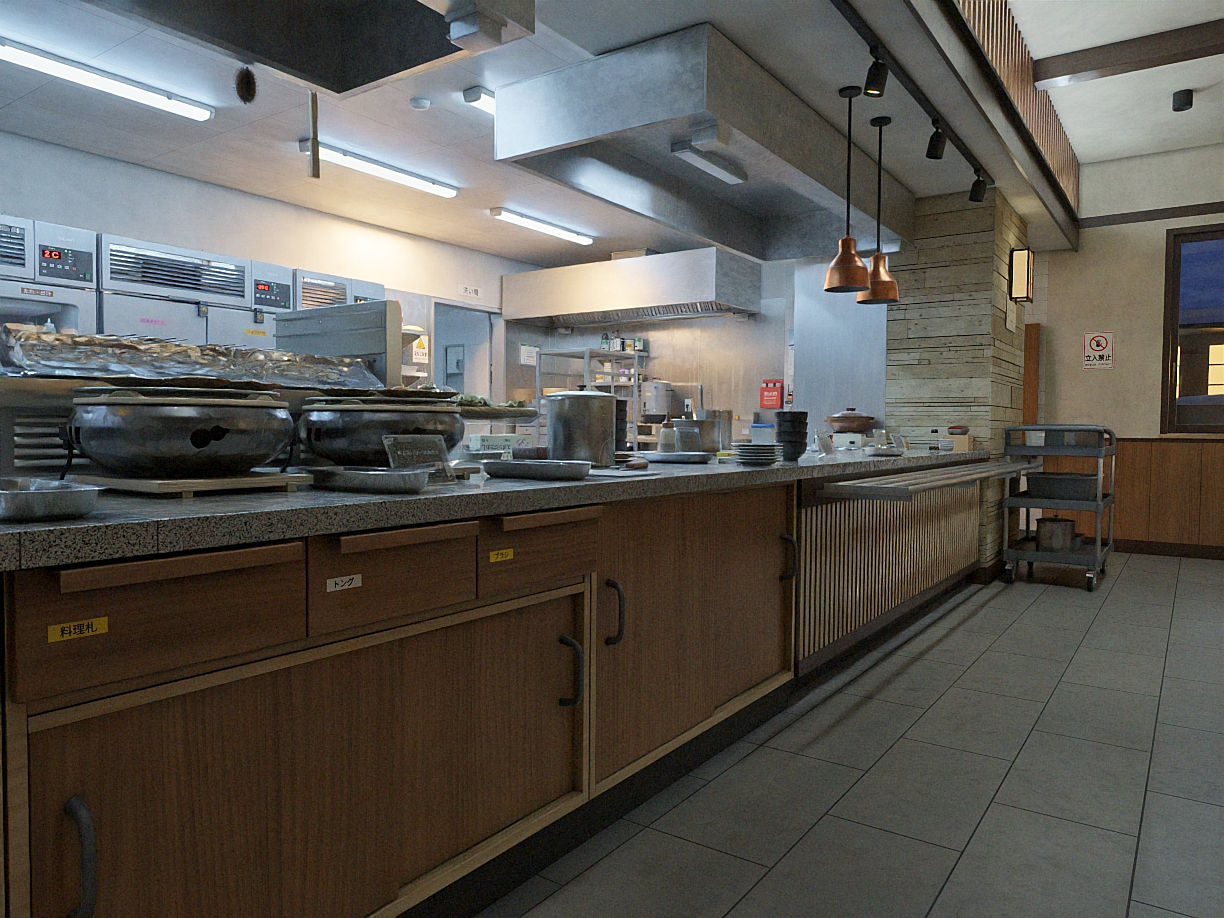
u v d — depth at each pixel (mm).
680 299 7294
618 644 1853
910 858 1743
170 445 1255
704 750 2229
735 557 2359
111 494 1310
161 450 1256
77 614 933
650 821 1898
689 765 2165
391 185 6022
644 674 1945
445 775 1462
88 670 944
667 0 2719
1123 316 6162
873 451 3545
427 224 7178
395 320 2086
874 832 1854
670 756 2084
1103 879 1666
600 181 4009
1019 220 5376
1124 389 6169
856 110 3642
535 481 1712
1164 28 4159
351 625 1237
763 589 2518
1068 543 4853
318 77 2727
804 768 2202
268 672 1152
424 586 1352
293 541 1132
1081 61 4401
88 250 4584
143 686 1017
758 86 3183
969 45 3300
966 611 4133
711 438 3537
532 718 1651
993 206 4774
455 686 1476
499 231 7413
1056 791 2073
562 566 1646
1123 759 2279
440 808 1454
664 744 2030
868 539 3219
